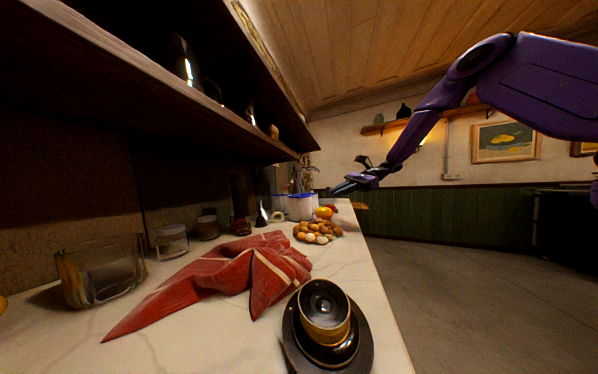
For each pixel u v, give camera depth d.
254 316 0.125
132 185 0.269
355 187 0.356
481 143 1.268
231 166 0.510
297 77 1.235
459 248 1.375
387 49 1.028
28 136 0.181
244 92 0.454
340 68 1.170
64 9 0.096
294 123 0.690
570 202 1.100
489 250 1.313
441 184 1.426
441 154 1.401
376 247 1.468
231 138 0.318
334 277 0.179
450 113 1.274
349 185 0.358
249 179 0.604
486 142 1.254
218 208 0.448
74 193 0.211
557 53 0.155
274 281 0.144
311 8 0.779
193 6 0.237
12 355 0.105
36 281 0.183
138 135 0.279
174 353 0.102
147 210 0.287
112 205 0.245
